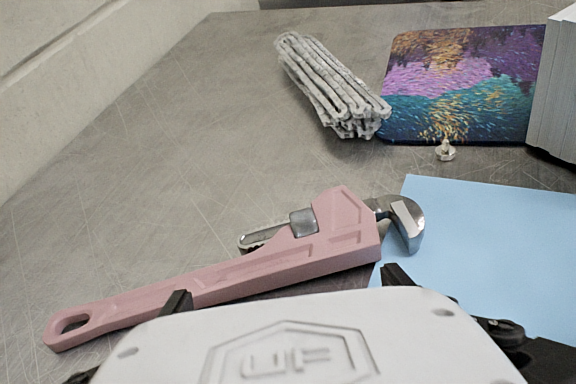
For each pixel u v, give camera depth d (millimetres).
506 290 290
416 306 127
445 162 394
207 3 786
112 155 494
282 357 106
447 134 416
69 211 434
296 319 126
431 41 552
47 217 433
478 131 412
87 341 321
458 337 109
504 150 392
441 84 479
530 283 290
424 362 98
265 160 441
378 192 381
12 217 442
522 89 447
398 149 418
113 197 438
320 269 316
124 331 322
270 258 321
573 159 356
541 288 286
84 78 559
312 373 100
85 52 556
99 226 410
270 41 642
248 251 336
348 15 661
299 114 491
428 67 509
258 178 422
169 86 593
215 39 681
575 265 294
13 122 478
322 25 651
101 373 115
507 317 276
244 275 317
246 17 724
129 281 356
